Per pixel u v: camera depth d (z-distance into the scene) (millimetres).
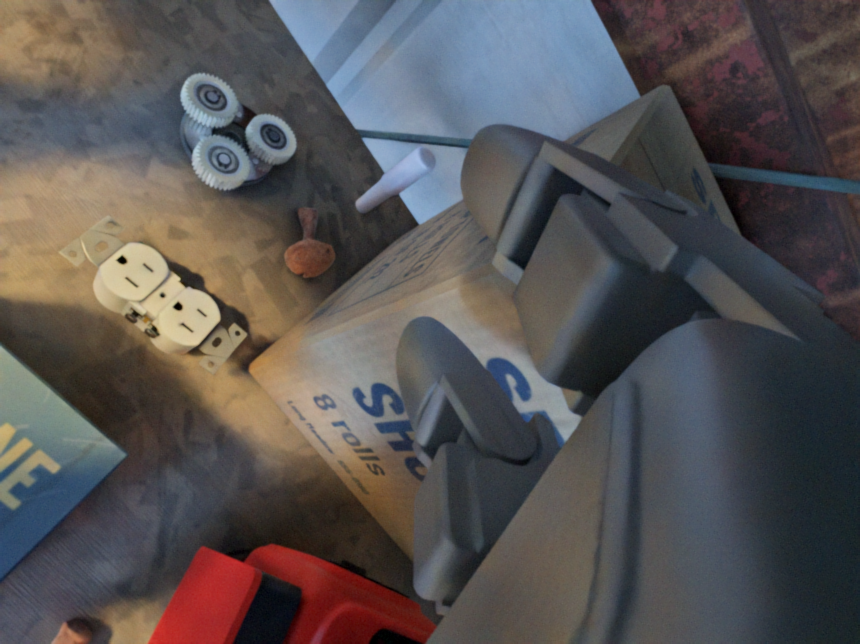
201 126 337
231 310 330
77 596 238
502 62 569
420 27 599
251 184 359
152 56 338
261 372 314
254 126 353
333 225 406
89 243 260
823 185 283
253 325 338
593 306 56
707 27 290
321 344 250
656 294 55
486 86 597
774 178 295
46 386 175
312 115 422
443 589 88
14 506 161
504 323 170
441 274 190
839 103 418
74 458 176
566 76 544
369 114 717
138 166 313
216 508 292
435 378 117
